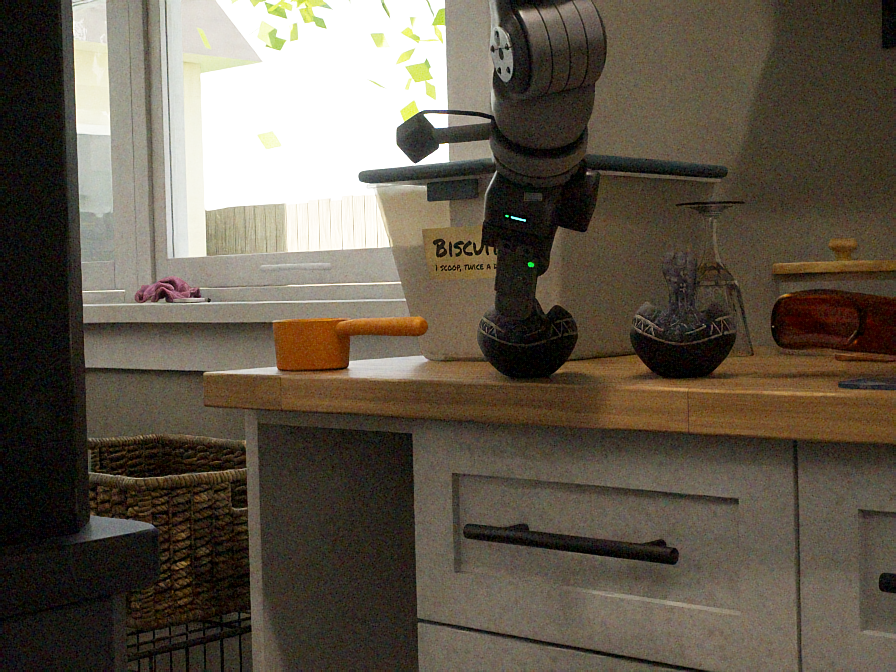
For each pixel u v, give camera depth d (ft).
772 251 5.238
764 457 3.335
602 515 3.677
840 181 5.052
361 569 4.935
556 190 3.478
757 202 5.270
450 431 3.971
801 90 5.137
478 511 3.951
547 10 3.213
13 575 1.278
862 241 5.007
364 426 4.290
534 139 3.364
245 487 5.853
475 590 3.934
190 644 4.648
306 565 4.757
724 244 5.367
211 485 4.890
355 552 4.915
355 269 7.083
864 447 3.171
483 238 3.554
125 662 1.452
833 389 3.218
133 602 4.770
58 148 1.376
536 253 3.536
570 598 3.721
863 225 5.003
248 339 7.091
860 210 5.008
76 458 1.394
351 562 4.902
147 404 7.725
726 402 3.299
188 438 6.109
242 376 4.411
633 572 3.621
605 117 5.697
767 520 3.336
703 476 3.444
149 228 8.117
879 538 3.185
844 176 5.042
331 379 4.154
